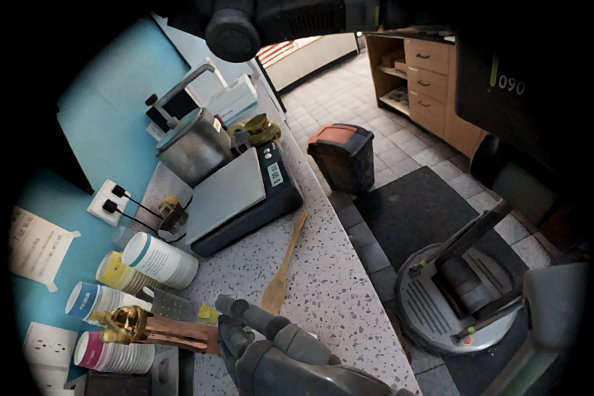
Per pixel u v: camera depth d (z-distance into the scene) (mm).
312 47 2971
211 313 379
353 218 1477
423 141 1532
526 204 273
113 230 570
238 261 442
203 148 501
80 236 464
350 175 1333
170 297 394
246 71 2142
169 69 1433
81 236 467
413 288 854
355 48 3080
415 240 1198
